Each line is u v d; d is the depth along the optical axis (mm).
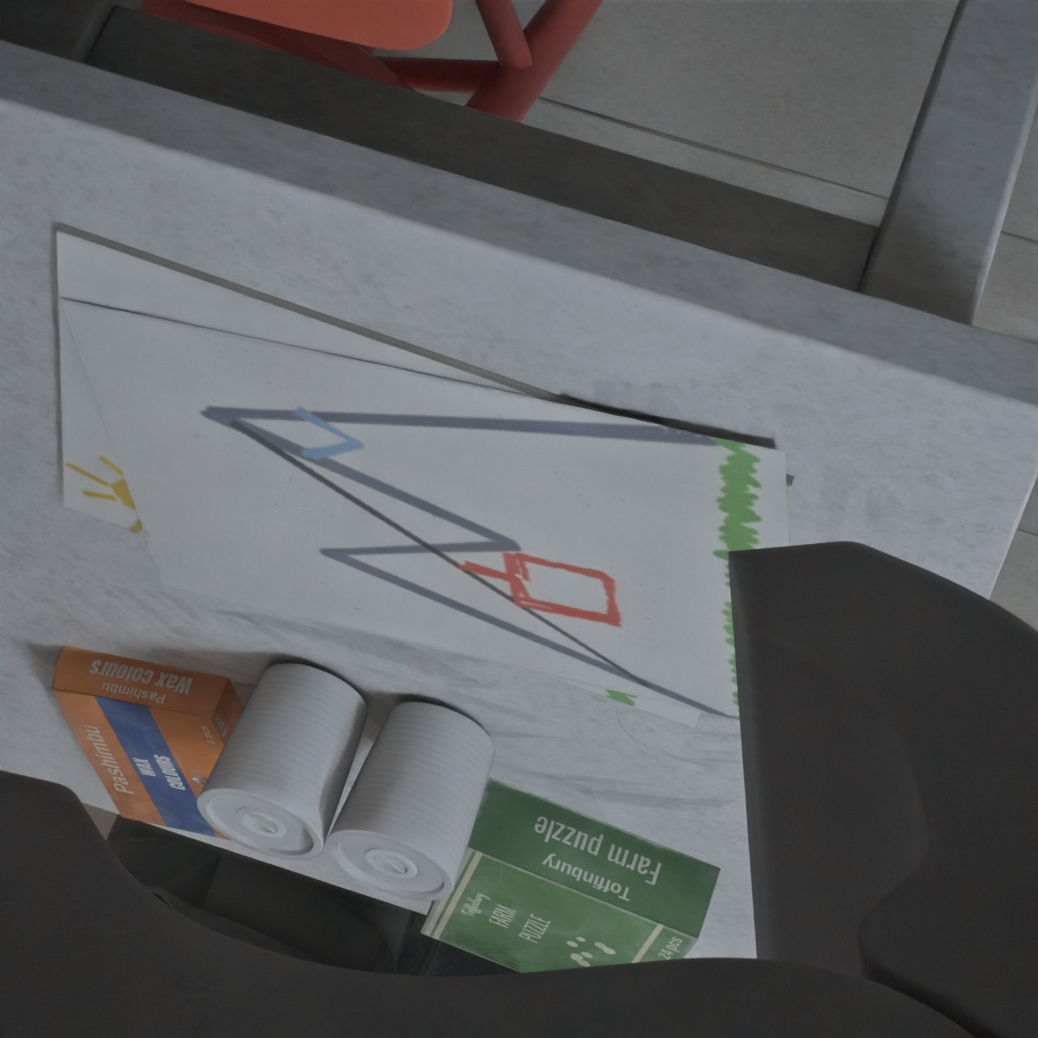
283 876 2254
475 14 1704
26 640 1423
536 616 1230
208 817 1334
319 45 1337
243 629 1338
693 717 1261
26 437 1255
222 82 1128
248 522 1243
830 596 248
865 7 1595
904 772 216
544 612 1225
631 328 1044
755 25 1635
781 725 241
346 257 1065
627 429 1089
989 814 204
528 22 1695
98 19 1133
